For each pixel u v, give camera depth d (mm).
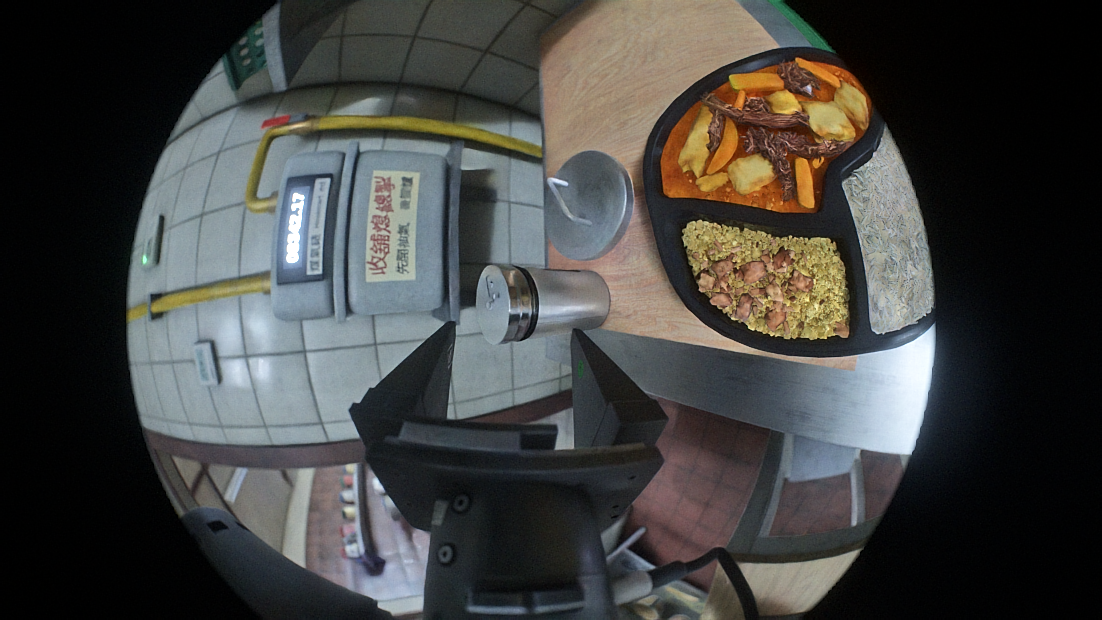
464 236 503
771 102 54
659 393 192
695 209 119
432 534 57
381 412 76
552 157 278
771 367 112
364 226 272
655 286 190
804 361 90
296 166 194
